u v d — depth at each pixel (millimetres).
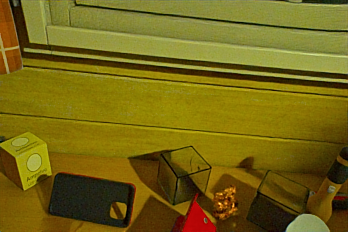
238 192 544
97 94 527
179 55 440
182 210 488
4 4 361
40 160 497
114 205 483
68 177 456
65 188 455
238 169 610
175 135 578
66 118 558
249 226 472
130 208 437
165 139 584
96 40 429
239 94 524
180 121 559
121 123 565
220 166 614
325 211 483
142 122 561
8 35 376
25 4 403
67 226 434
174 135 578
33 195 485
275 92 524
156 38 427
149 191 521
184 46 432
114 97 530
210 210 495
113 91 523
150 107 542
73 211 451
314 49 480
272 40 435
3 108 547
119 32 434
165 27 462
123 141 588
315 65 447
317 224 423
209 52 437
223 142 587
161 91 522
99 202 449
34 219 442
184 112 547
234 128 567
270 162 616
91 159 590
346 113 545
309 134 573
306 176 613
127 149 600
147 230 443
